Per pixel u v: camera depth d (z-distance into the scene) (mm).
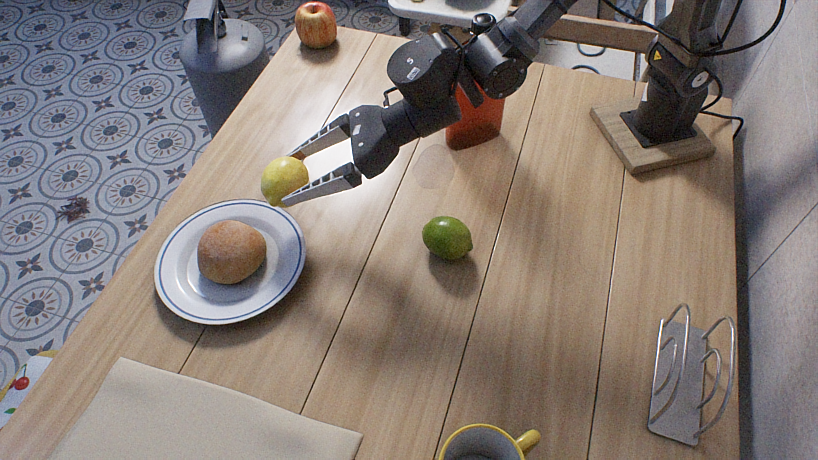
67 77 2178
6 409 875
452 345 694
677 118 843
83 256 1682
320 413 646
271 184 708
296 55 1035
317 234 795
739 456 613
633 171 848
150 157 1920
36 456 619
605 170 861
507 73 635
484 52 634
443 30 616
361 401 654
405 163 874
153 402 653
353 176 669
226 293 735
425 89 607
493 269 758
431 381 667
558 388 660
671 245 778
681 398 648
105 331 709
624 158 861
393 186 846
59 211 1785
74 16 2421
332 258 771
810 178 672
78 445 625
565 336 699
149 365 682
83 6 2465
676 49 756
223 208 804
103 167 1895
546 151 886
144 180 1858
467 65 661
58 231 1738
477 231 796
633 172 850
